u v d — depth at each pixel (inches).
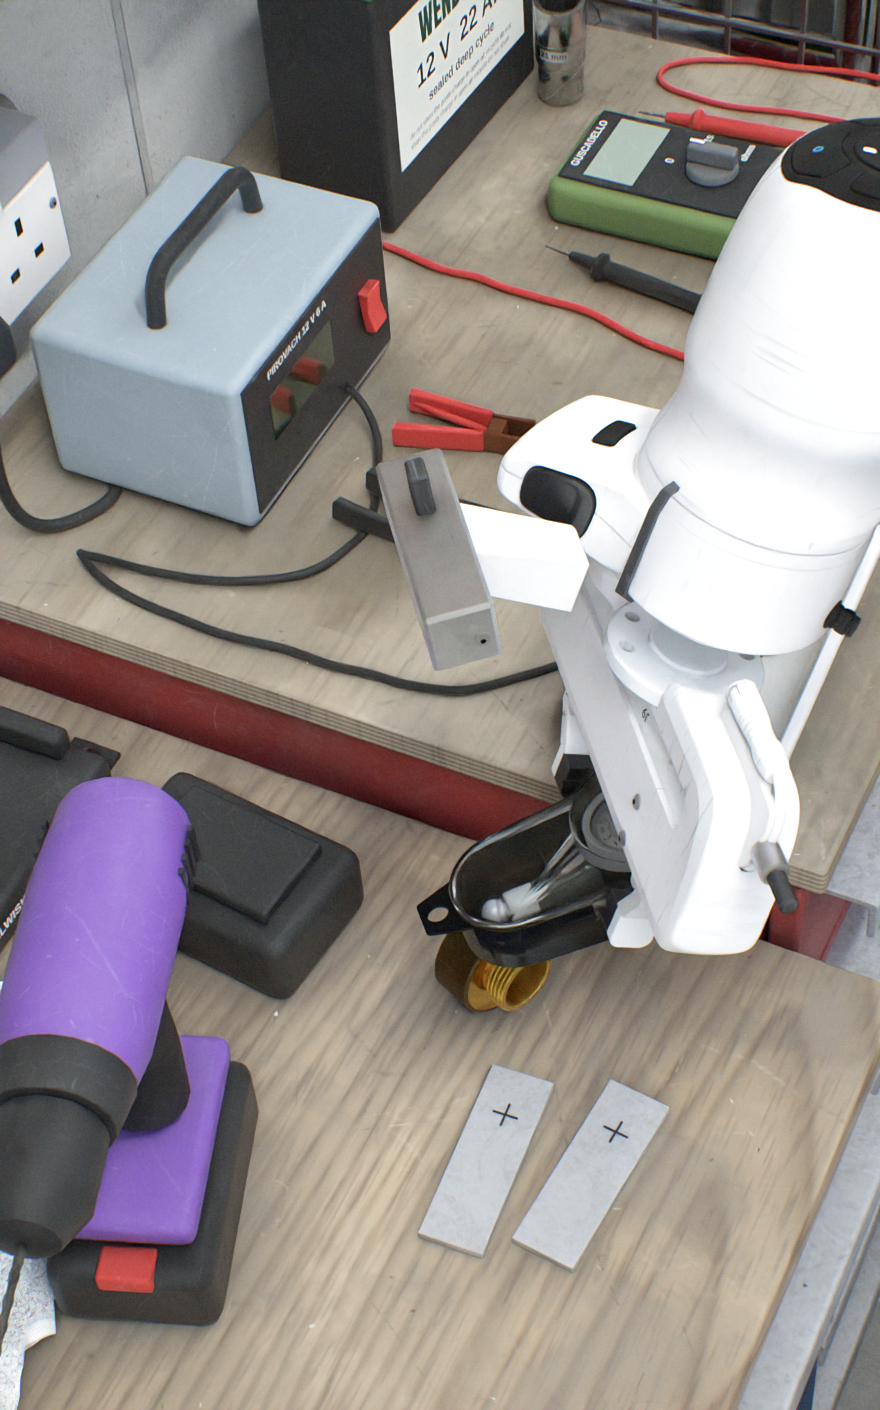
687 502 32.26
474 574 32.06
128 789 36.35
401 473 33.80
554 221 54.03
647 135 53.80
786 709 43.77
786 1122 41.39
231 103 56.25
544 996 43.43
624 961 43.83
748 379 30.90
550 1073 42.34
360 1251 40.26
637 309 51.81
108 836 35.63
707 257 52.58
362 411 50.19
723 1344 38.75
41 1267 39.96
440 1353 38.96
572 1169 40.86
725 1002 43.10
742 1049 42.42
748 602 32.68
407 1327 39.30
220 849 43.65
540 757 43.59
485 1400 38.38
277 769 48.17
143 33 51.82
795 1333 40.67
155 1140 38.91
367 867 45.65
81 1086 33.19
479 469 48.78
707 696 34.15
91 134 51.08
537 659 45.20
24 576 47.56
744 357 30.84
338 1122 41.95
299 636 45.99
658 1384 38.37
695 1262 39.74
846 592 45.55
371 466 49.05
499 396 50.23
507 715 44.32
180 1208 38.06
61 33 48.95
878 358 30.26
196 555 47.65
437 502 33.23
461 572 32.13
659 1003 43.17
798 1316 40.87
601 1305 39.34
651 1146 41.24
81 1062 33.33
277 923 42.85
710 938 33.80
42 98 49.00
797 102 56.40
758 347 30.64
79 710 48.81
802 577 32.51
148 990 34.61
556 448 34.05
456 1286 39.72
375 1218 40.66
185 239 46.05
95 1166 33.01
